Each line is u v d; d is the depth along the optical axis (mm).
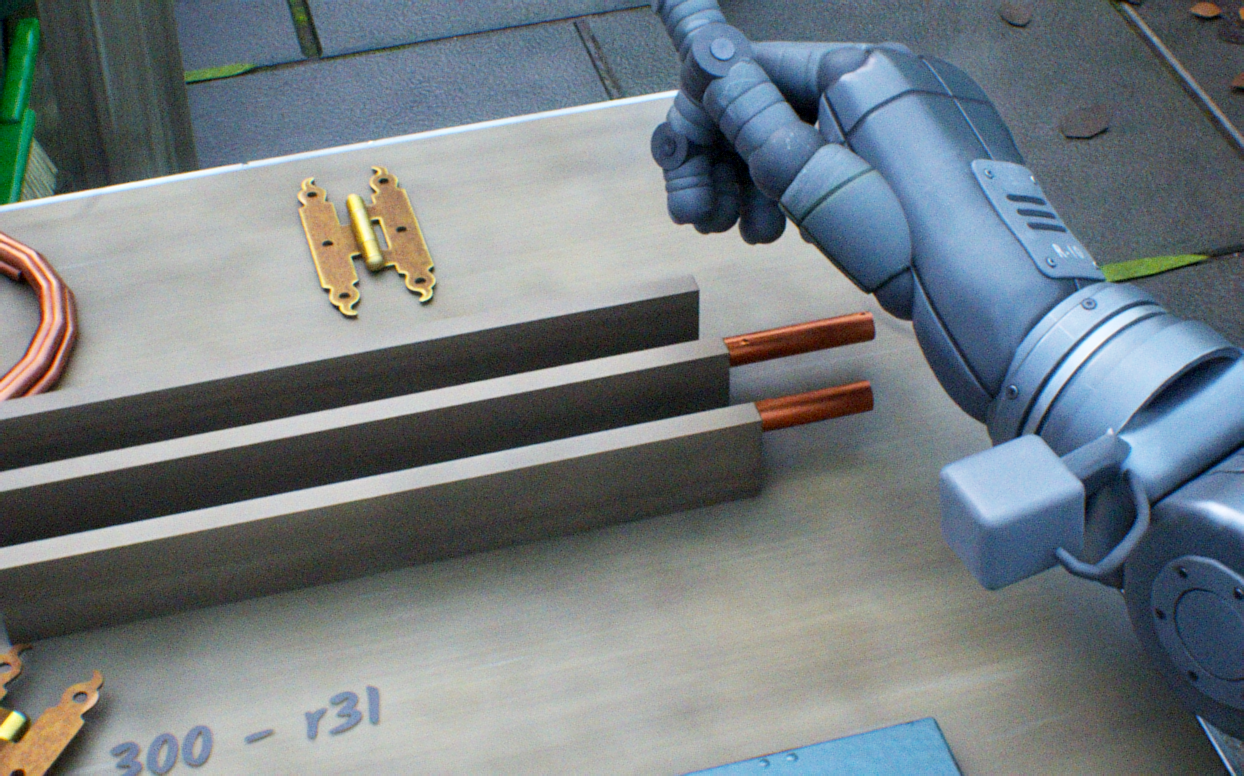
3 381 670
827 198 579
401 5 2504
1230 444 546
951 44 2425
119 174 1118
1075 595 612
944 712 580
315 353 650
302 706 585
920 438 662
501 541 628
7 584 587
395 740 576
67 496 614
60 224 752
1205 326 557
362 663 596
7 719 573
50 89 1839
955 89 605
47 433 638
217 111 2345
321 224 745
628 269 727
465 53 2424
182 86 1096
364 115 2334
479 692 588
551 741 575
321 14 2493
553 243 739
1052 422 551
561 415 646
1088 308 557
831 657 596
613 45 2432
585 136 787
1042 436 554
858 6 2489
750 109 589
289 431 624
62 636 605
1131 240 2148
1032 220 581
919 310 574
